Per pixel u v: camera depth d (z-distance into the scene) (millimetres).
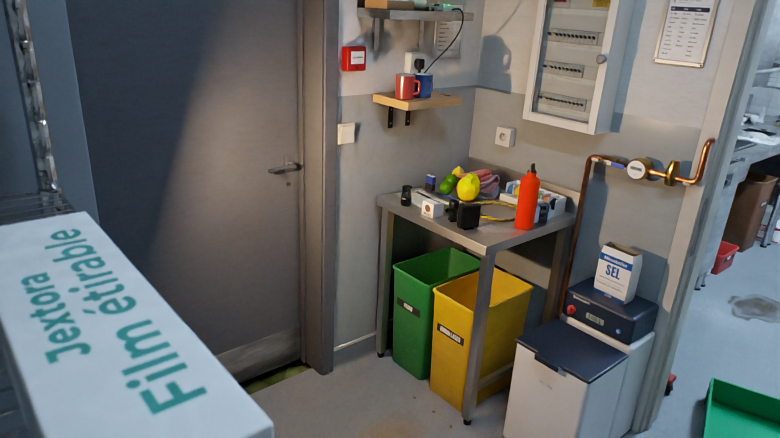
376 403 2486
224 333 2418
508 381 2627
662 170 2089
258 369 2601
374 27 2207
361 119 2320
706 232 2119
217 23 1979
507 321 2431
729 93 1855
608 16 2010
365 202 2481
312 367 2697
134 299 356
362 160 2393
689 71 1947
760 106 4950
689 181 1970
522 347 2146
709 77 1903
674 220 2093
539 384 2118
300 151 2348
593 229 2364
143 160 1966
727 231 4291
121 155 1914
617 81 2134
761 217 4259
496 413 2463
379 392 2556
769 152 3579
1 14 731
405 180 2596
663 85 2024
